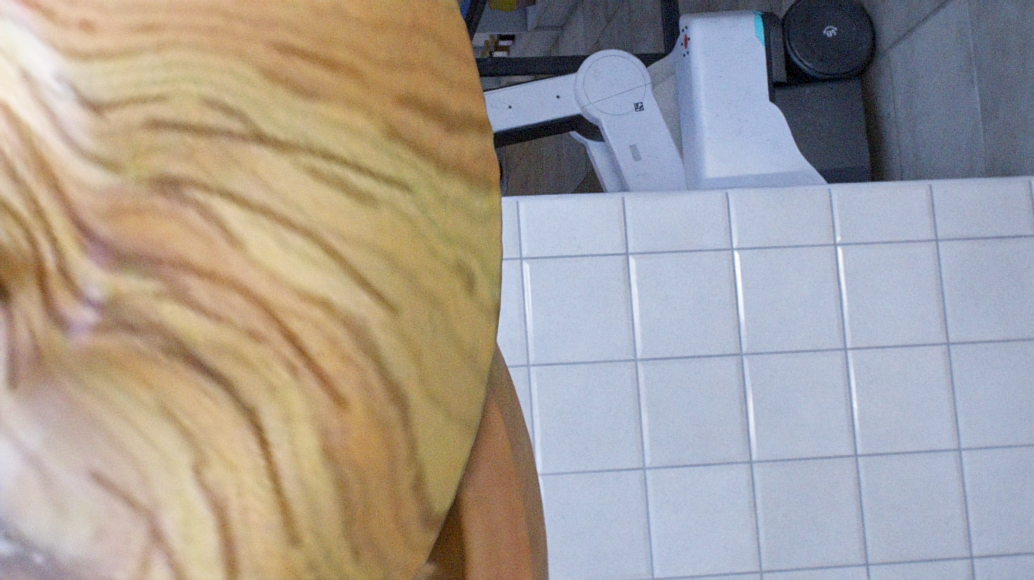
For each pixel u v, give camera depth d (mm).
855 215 2297
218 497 114
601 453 2200
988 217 2318
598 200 2261
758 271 2267
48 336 115
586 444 2199
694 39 3579
